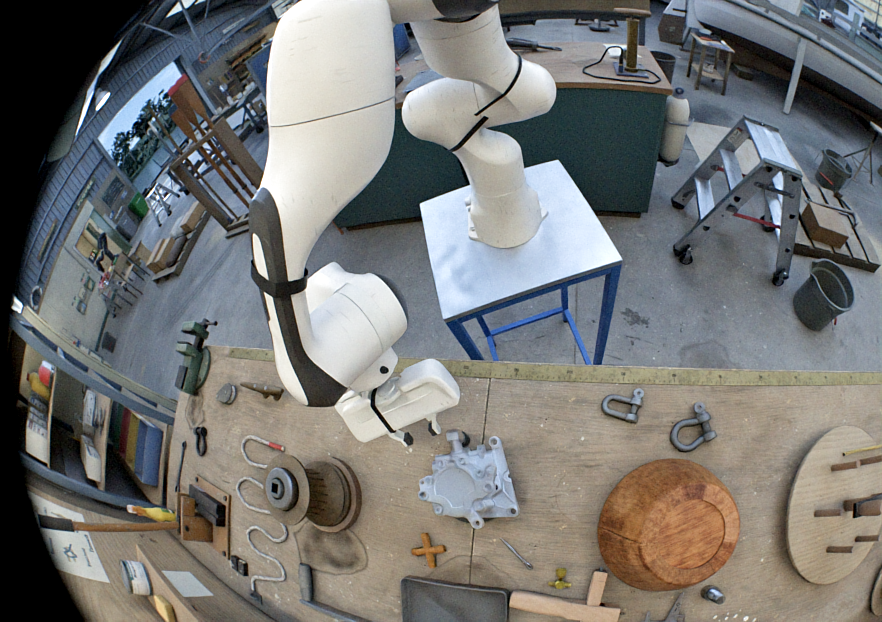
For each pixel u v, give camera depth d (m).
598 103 1.216
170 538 0.540
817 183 1.952
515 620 0.494
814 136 2.238
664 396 0.624
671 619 0.451
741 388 0.607
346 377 0.345
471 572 0.538
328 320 0.330
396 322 0.388
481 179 0.587
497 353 1.682
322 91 0.154
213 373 0.785
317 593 0.527
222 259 2.425
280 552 0.566
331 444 0.660
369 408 0.511
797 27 1.431
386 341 0.385
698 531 0.403
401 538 0.573
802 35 1.422
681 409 0.611
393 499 0.605
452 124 0.460
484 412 0.654
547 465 0.603
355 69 0.156
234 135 1.596
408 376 0.511
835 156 1.752
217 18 3.673
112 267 2.367
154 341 2.255
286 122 0.162
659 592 0.484
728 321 1.605
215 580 0.504
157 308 2.481
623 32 3.451
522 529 0.563
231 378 0.765
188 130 1.300
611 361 1.603
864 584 0.360
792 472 0.524
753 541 0.489
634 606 0.480
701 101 2.456
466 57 0.317
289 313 0.253
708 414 0.576
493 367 0.684
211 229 2.762
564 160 1.553
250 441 0.682
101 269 2.000
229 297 2.173
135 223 4.665
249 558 0.558
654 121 1.251
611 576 0.511
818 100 2.644
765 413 0.580
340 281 0.379
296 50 0.122
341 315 0.339
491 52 0.326
